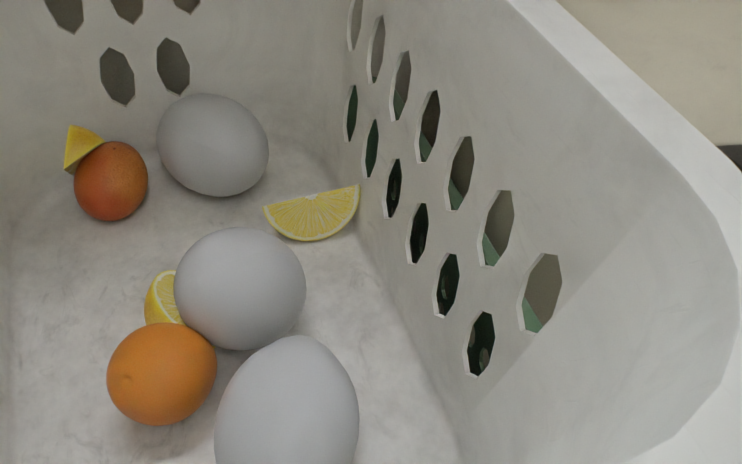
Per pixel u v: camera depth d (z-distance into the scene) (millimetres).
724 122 365
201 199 459
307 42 453
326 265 418
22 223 442
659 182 200
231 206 454
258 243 341
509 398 287
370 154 605
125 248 429
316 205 421
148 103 472
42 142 454
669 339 187
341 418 291
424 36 325
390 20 358
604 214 223
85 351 377
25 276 414
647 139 203
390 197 588
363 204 422
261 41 465
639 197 208
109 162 422
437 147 325
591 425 215
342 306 397
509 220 461
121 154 429
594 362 227
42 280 412
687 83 370
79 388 361
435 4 312
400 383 362
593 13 404
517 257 272
